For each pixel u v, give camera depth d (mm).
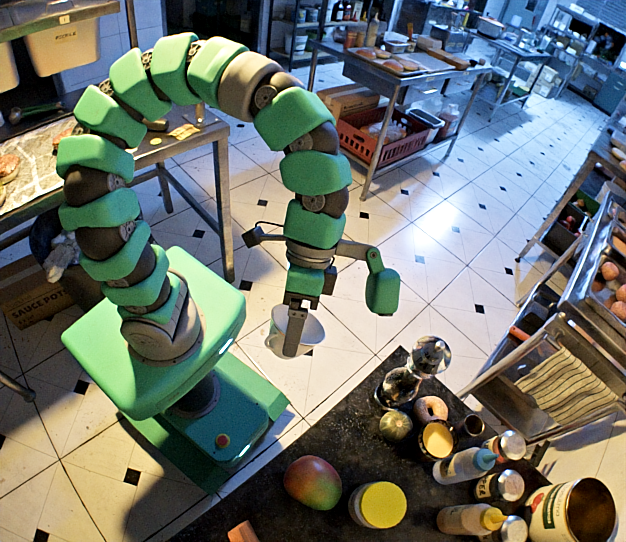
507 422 1192
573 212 1994
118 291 515
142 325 567
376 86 1769
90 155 399
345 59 1714
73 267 954
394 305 469
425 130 2194
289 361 1489
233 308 771
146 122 940
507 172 2872
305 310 454
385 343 1611
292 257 459
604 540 483
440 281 1906
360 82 1829
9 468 974
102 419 1191
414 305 1775
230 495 616
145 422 1106
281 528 590
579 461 853
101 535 925
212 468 1052
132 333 580
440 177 2591
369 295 487
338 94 2147
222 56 385
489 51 6652
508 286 1966
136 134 462
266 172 2295
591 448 848
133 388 620
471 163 2838
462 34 1993
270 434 1280
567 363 781
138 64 401
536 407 1214
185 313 673
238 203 2065
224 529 572
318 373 1473
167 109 469
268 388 1266
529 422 1198
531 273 2074
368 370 1513
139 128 461
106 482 1048
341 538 590
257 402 1122
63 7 667
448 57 1955
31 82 2876
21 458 1012
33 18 609
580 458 860
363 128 2156
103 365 635
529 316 1492
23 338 1317
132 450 1144
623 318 719
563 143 3742
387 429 701
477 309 1818
